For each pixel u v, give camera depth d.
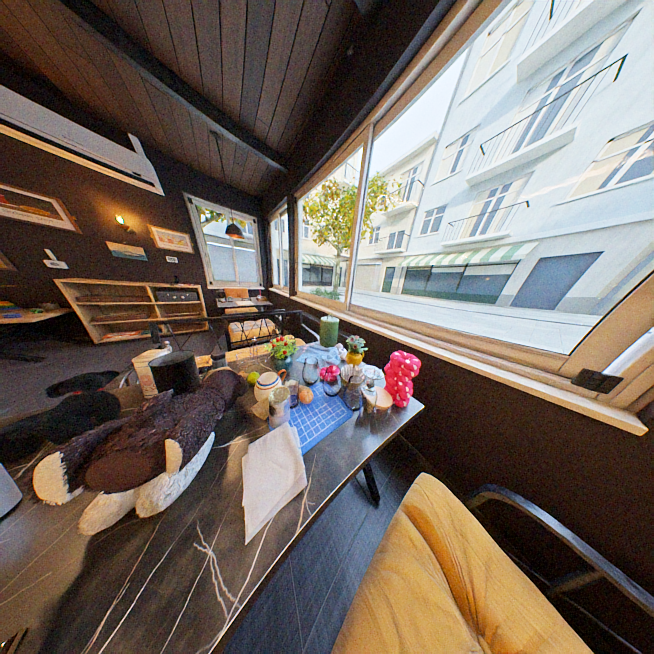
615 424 0.586
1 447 0.470
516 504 0.541
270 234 3.223
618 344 0.632
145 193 2.392
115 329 2.571
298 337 2.272
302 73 1.328
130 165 2.180
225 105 1.612
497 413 0.770
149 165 2.242
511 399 0.731
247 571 0.313
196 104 1.578
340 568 0.756
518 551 0.844
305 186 1.903
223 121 1.678
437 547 0.536
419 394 1.027
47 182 2.112
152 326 1.221
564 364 0.696
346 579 0.740
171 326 2.876
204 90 1.551
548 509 0.744
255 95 1.491
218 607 0.295
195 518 0.360
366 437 0.509
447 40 0.893
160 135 2.121
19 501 0.422
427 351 0.916
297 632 0.672
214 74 1.438
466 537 0.545
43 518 0.394
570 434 0.659
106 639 0.293
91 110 2.095
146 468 0.324
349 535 0.819
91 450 0.331
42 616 0.315
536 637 0.469
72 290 2.167
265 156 1.912
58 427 0.485
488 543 0.547
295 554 0.772
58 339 2.337
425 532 0.557
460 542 0.540
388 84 1.037
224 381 0.527
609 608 0.724
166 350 0.650
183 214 2.603
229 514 0.360
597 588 0.727
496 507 0.858
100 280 2.314
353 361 0.832
